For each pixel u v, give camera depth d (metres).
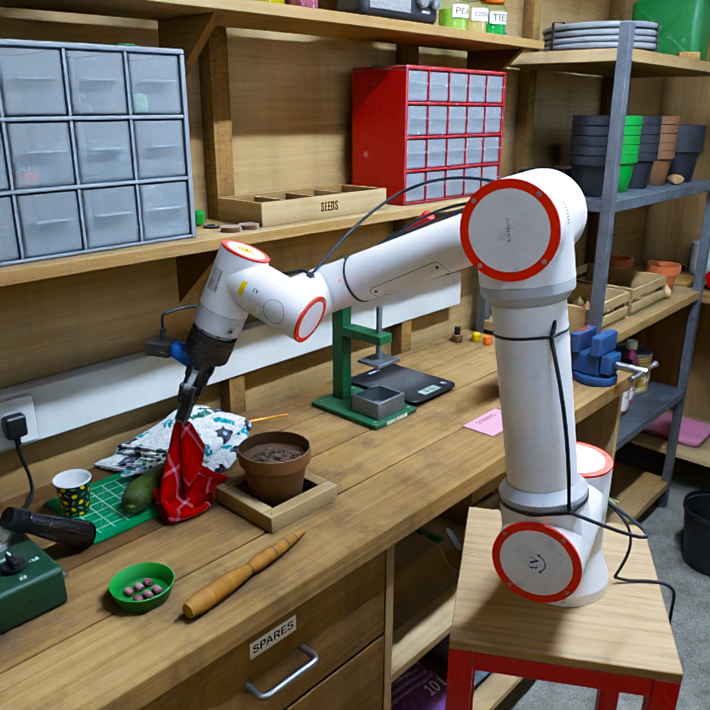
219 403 1.601
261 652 1.036
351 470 1.340
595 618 1.024
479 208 0.800
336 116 1.664
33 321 1.244
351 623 1.192
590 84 2.534
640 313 2.305
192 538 1.125
